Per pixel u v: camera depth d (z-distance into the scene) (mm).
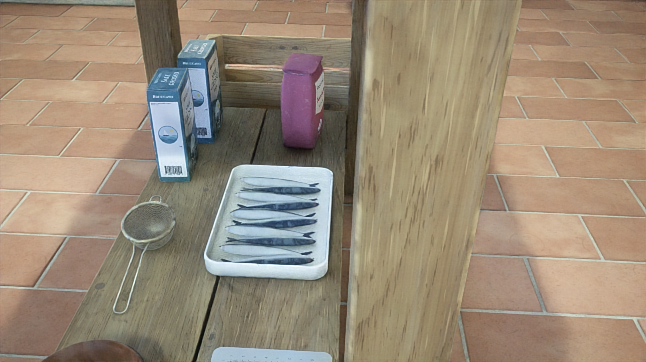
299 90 975
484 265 1046
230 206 887
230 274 756
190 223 856
